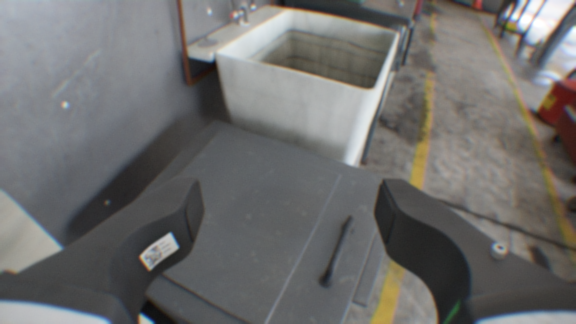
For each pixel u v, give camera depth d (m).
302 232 0.645
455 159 1.846
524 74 3.124
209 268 0.575
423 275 0.093
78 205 0.698
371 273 0.585
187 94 1.009
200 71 1.029
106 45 0.626
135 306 0.081
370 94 0.740
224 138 0.856
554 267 1.246
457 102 2.382
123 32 0.658
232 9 0.958
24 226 0.364
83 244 0.075
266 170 0.772
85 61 0.586
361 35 1.159
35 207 0.563
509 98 2.569
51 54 0.496
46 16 0.456
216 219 0.661
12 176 0.492
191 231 0.102
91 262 0.069
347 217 0.685
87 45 0.573
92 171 0.720
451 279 0.078
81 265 0.067
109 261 0.070
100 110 0.685
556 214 1.505
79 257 0.070
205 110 1.147
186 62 0.896
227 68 0.876
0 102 0.434
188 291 0.544
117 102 0.732
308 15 1.202
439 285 0.084
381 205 0.110
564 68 3.477
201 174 0.755
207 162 0.786
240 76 0.876
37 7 0.437
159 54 0.814
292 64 1.382
